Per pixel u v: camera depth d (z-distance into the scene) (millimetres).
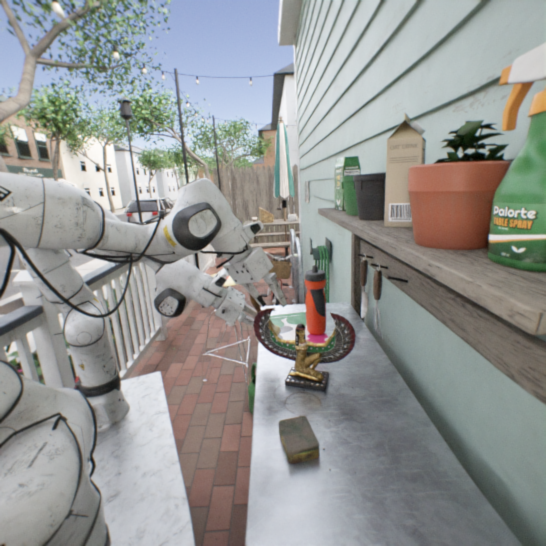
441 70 736
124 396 1099
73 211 493
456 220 454
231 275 802
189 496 1494
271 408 802
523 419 554
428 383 901
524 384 477
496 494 640
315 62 2451
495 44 576
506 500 622
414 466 611
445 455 631
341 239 1903
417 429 704
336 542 490
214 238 722
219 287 925
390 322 1161
